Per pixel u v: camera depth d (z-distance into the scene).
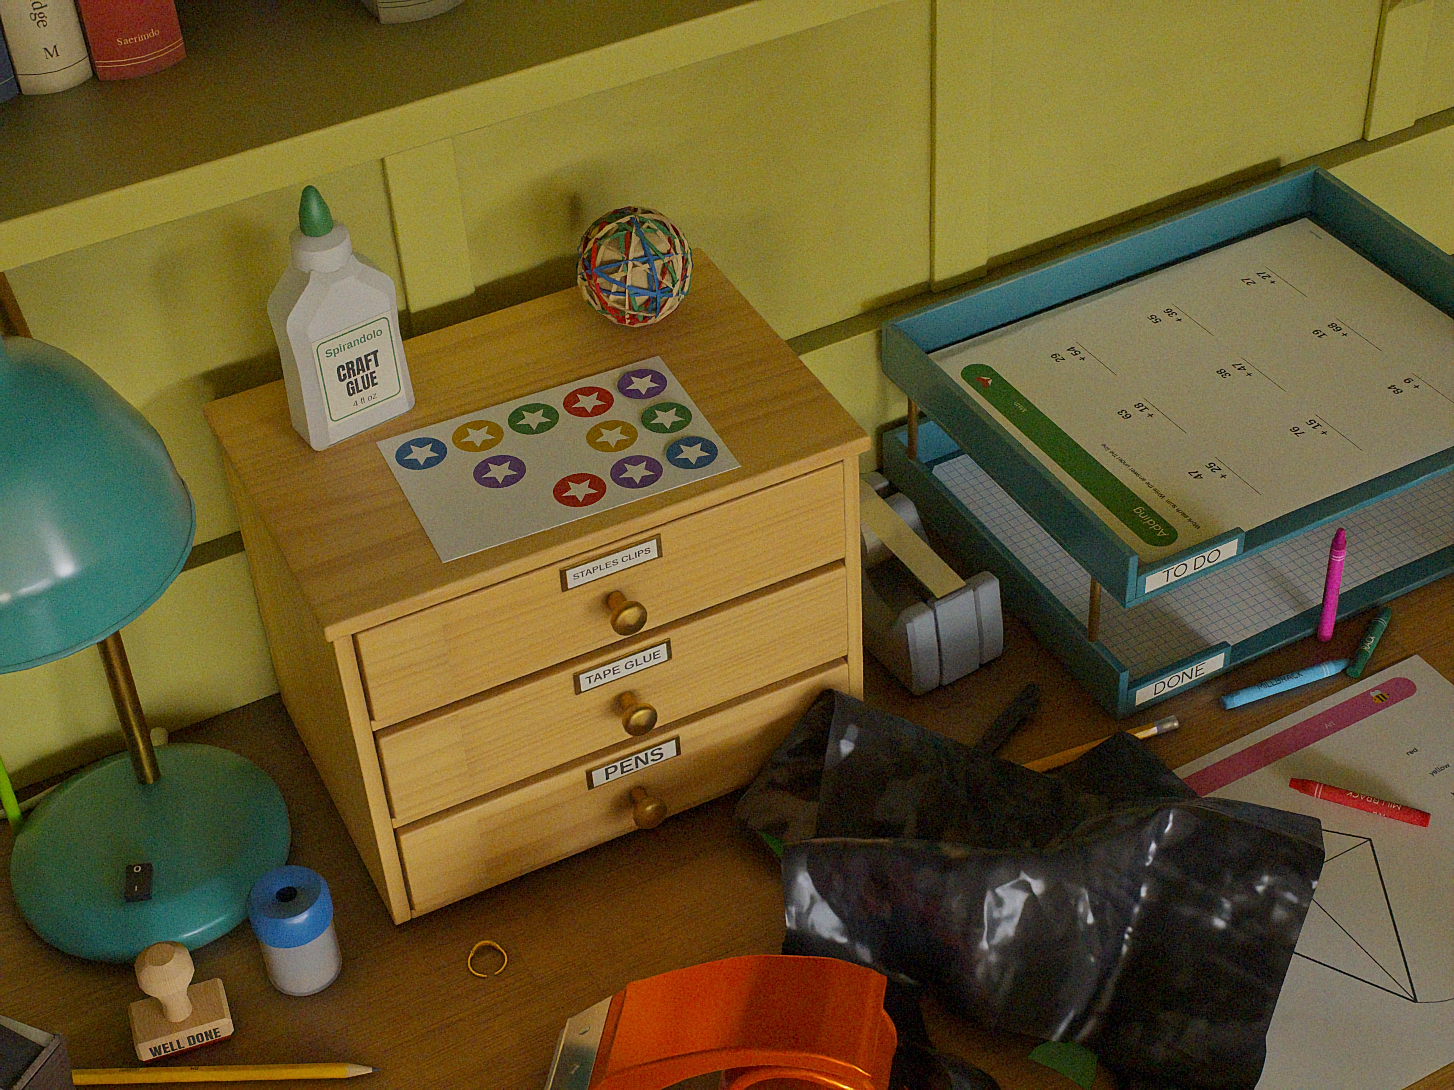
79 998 1.171
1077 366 1.369
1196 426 1.321
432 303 1.239
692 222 1.297
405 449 1.141
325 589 1.067
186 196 0.851
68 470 0.938
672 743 1.195
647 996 1.068
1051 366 1.370
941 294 1.405
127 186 0.839
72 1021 1.161
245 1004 1.163
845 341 1.376
